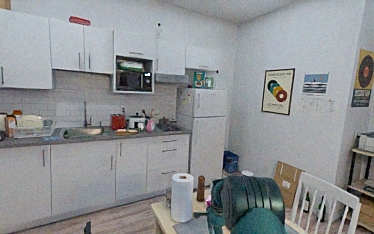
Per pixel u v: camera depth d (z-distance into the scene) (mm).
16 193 1806
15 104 2169
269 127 2965
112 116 2394
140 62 2753
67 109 2408
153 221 2109
